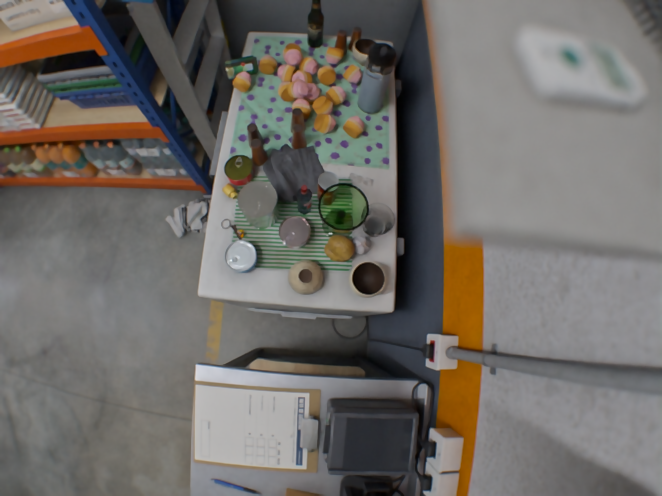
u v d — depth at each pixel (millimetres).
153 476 1512
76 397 1586
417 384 761
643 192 133
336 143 1024
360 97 996
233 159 963
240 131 1026
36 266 1744
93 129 1167
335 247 884
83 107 1176
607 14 167
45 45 684
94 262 1765
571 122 139
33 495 1406
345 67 1095
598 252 141
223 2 1104
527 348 423
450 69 144
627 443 216
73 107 1191
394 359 1158
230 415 793
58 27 668
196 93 1036
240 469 765
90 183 1746
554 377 328
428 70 961
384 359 1309
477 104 138
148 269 1768
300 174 985
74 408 1570
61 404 1569
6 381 1569
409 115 1191
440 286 801
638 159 137
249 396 806
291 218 926
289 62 1013
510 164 132
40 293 1709
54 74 921
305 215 966
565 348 343
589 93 130
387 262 948
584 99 135
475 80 141
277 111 1045
